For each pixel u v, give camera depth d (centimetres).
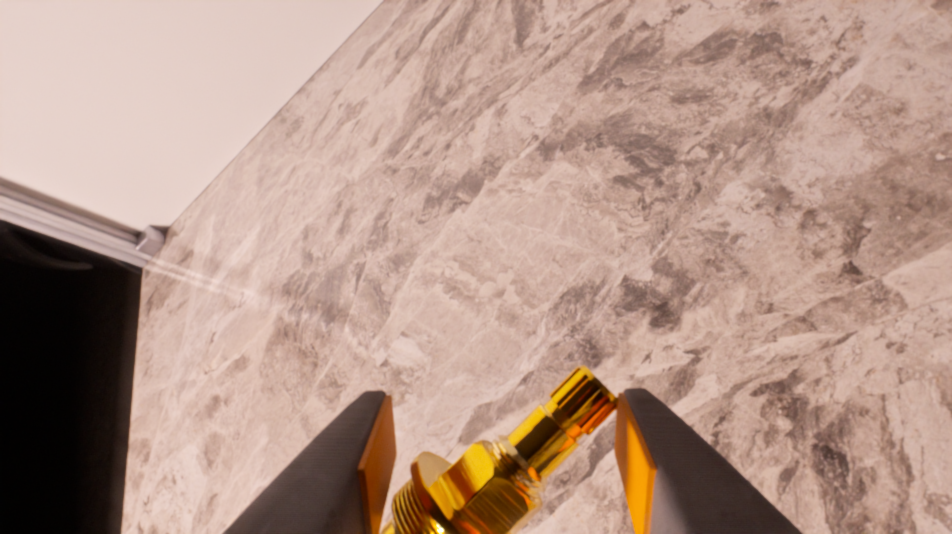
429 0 65.9
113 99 72.8
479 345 44.3
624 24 46.4
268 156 77.4
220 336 68.9
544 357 40.4
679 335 35.1
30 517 300.2
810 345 30.6
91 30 66.2
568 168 44.9
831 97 34.4
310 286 61.0
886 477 26.9
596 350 38.1
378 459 9.9
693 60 41.2
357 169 63.1
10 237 257.9
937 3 32.5
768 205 34.5
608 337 37.9
